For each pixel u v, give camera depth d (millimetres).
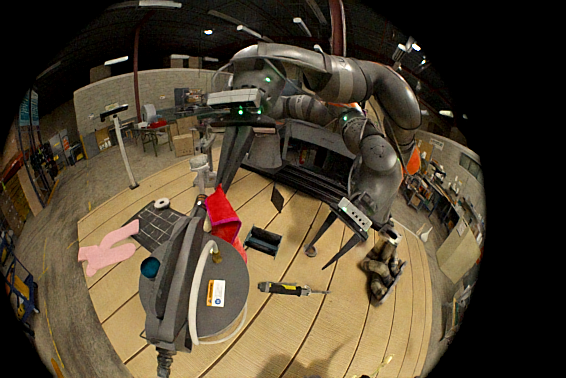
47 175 2211
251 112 242
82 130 3211
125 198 704
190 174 894
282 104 671
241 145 241
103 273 375
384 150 221
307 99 520
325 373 197
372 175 265
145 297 180
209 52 7340
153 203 670
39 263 698
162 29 2743
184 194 734
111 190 2083
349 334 270
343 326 294
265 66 207
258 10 2040
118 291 344
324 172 1858
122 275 388
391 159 209
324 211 678
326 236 559
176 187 782
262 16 2547
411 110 121
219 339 294
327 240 544
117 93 3648
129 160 3129
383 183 246
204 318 171
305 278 428
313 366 222
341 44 732
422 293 265
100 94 2995
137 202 679
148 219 589
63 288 706
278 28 3245
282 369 229
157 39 3374
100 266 386
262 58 172
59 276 774
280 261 477
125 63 5202
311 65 163
